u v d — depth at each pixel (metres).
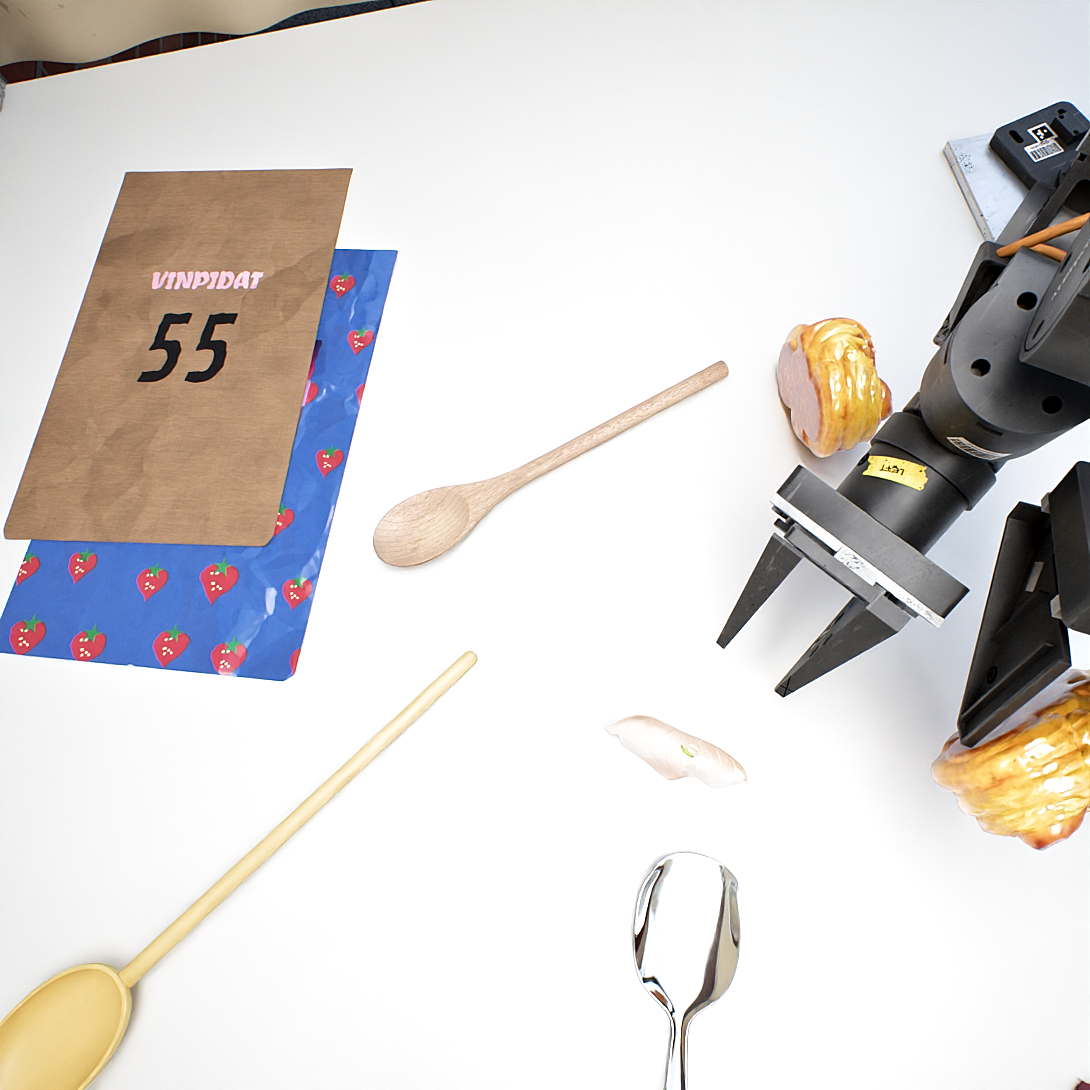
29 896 0.439
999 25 0.628
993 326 0.254
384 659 0.474
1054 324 0.191
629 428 0.519
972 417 0.261
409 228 0.593
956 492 0.325
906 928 0.405
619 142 0.610
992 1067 0.382
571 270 0.569
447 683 0.456
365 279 0.576
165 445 0.536
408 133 0.628
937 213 0.565
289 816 0.431
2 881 0.442
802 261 0.558
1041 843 0.280
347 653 0.477
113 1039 0.390
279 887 0.432
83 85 0.674
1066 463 0.490
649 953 0.404
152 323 0.574
